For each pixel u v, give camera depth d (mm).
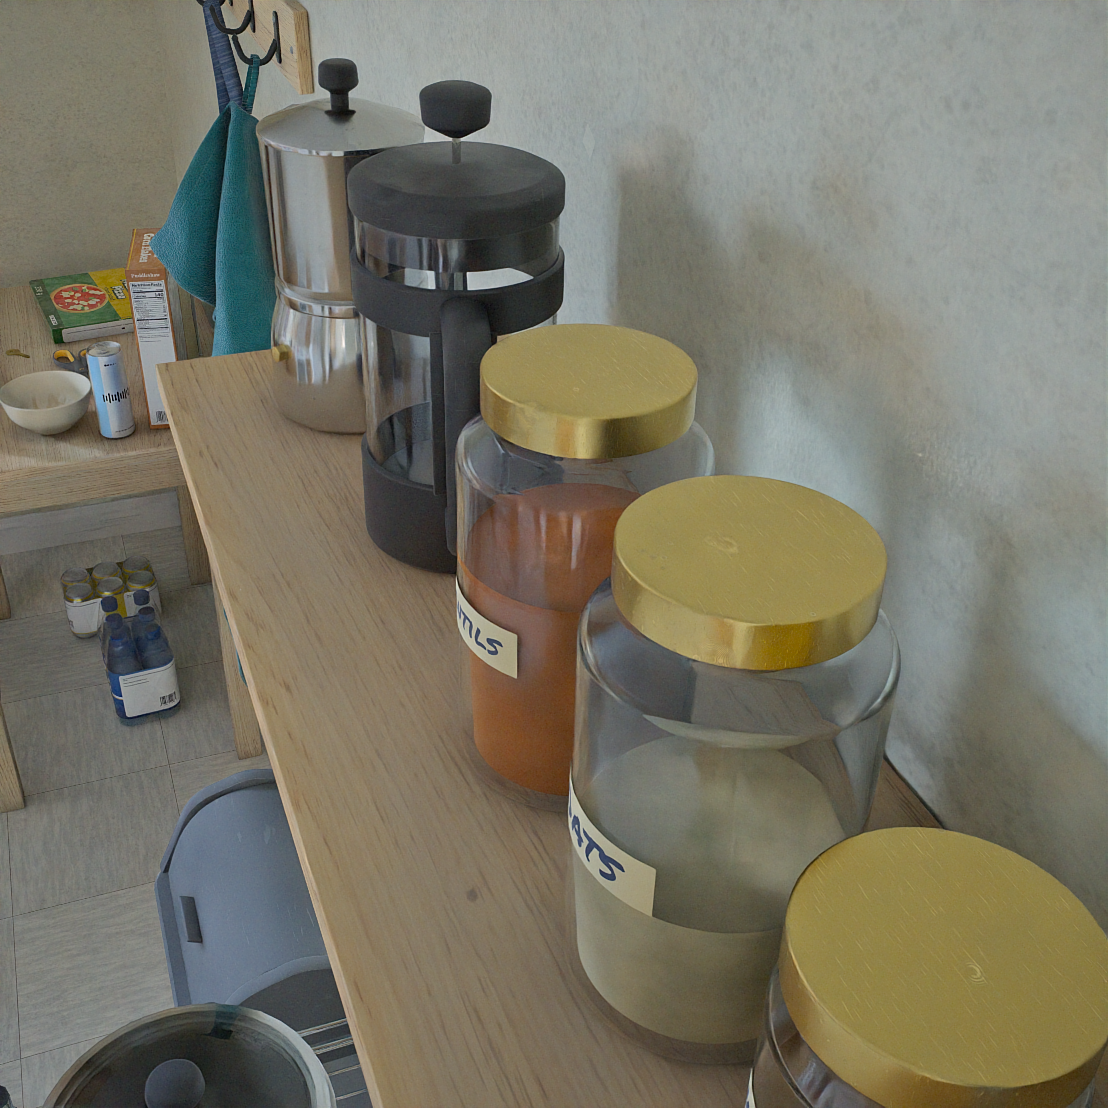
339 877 494
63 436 2240
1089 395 409
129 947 2285
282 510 709
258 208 1544
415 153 611
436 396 604
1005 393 446
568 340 487
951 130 448
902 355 498
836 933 316
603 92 711
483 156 609
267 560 669
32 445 2212
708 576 360
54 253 2967
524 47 810
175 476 2316
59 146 2856
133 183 2949
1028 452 440
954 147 449
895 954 311
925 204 469
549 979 458
